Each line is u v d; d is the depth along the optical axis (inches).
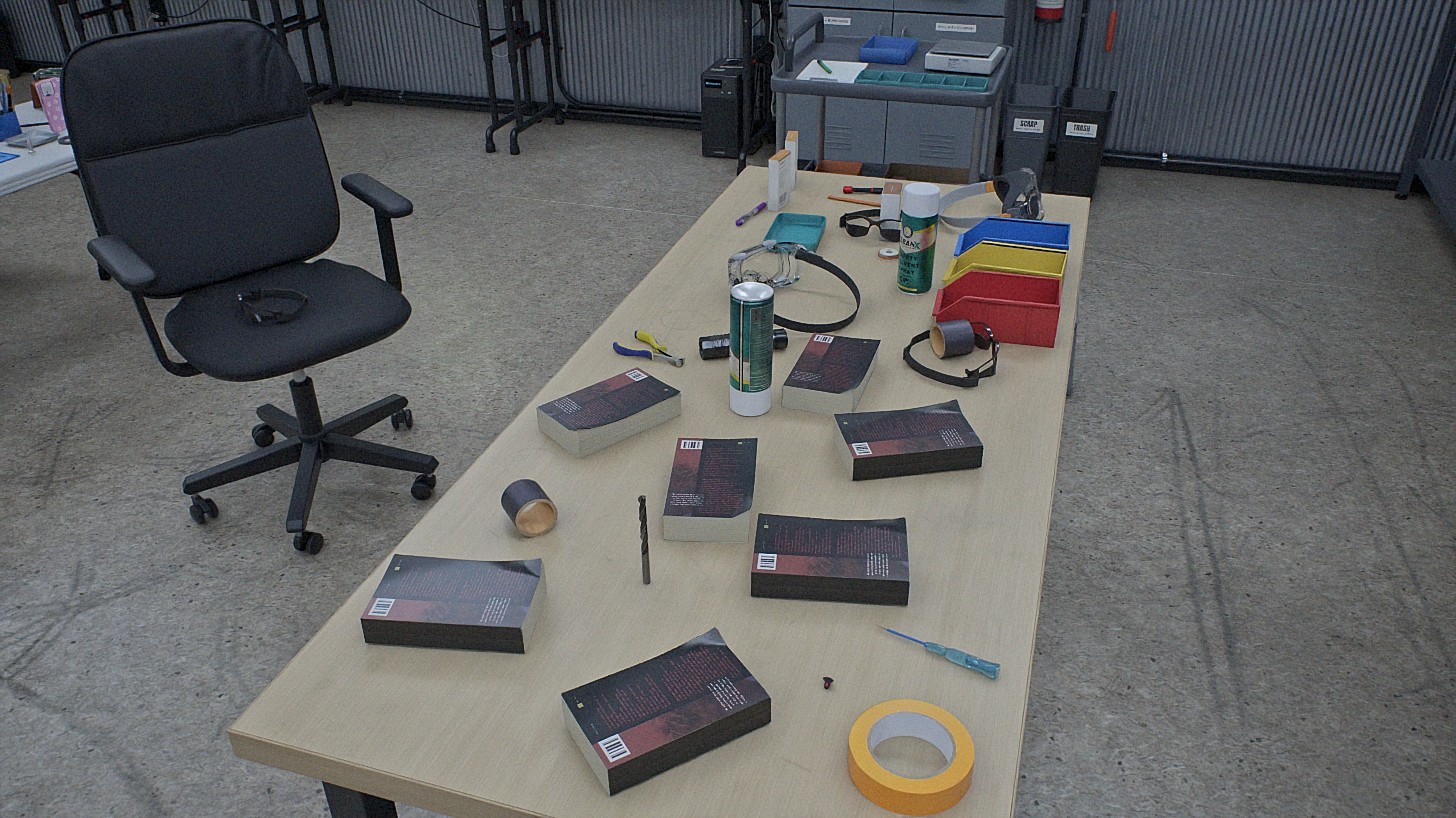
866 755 41.38
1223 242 161.75
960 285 74.85
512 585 49.50
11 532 105.70
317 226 109.14
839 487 58.21
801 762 42.66
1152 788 78.47
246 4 228.44
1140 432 118.27
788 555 51.07
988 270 75.07
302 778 80.17
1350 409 121.72
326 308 99.29
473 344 137.39
